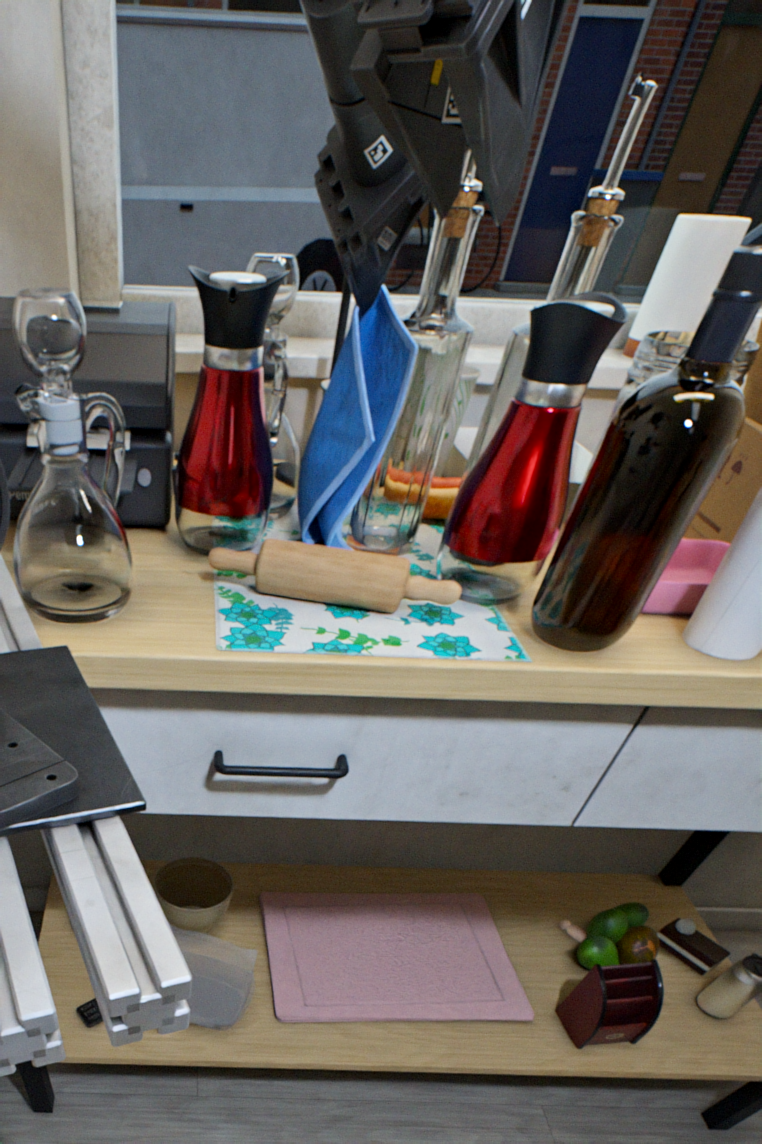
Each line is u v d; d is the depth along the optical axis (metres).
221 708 0.604
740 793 0.669
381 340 0.554
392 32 0.286
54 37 0.653
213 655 0.541
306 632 0.568
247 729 0.621
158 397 0.617
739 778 0.655
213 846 1.469
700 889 1.551
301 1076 1.362
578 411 0.509
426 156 0.336
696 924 1.373
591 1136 1.294
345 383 0.567
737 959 1.591
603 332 0.467
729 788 0.665
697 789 0.666
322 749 0.637
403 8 0.275
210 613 0.589
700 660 0.556
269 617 0.585
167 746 0.637
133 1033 0.299
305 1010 1.200
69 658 0.434
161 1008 0.290
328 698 0.595
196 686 0.559
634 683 0.551
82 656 0.540
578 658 0.553
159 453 0.649
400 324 0.527
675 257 0.762
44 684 0.412
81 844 0.329
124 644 0.549
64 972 1.252
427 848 1.463
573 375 0.488
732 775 0.652
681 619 0.605
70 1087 1.333
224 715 0.610
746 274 0.393
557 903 1.401
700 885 1.540
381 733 0.622
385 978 1.250
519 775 0.656
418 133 0.328
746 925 1.632
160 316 0.621
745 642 0.546
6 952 0.285
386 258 0.508
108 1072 1.356
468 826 1.412
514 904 1.396
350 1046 1.165
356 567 0.565
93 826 0.341
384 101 0.318
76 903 0.305
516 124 0.306
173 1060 1.141
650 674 0.544
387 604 0.577
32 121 0.683
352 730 0.620
